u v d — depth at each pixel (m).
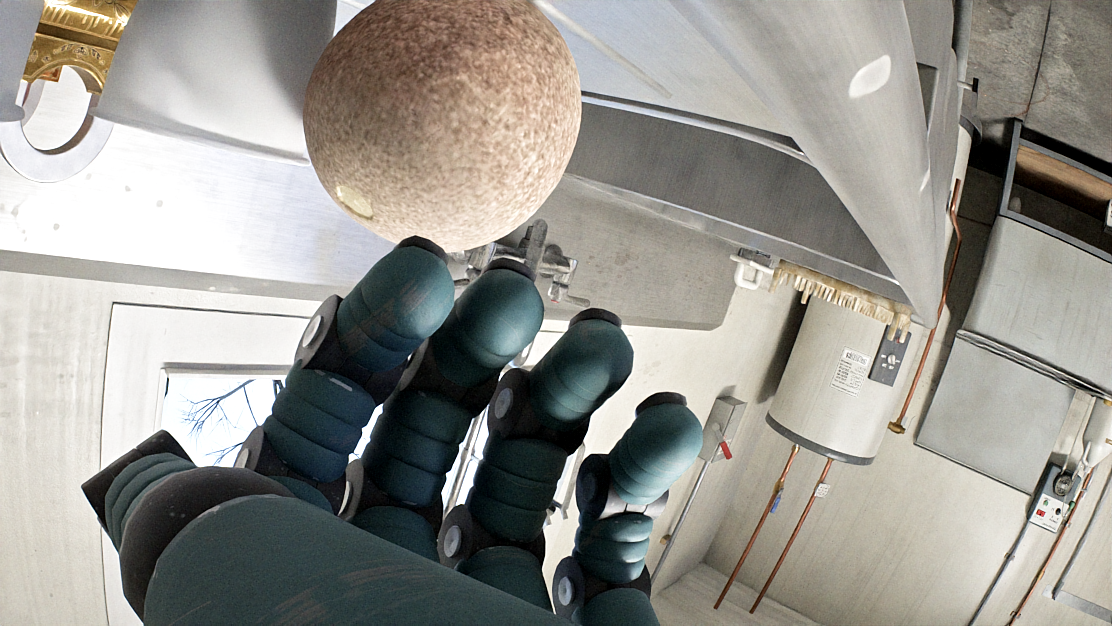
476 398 0.111
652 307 1.418
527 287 0.102
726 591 2.529
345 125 0.129
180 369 0.679
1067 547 1.792
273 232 0.680
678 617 2.457
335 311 0.097
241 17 0.139
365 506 0.102
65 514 0.596
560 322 1.254
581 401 0.105
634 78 0.215
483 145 0.129
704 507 2.600
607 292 1.250
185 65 0.135
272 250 0.686
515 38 0.131
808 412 2.241
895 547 2.402
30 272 0.489
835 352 2.195
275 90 0.152
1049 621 1.753
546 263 0.988
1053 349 1.616
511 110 0.129
